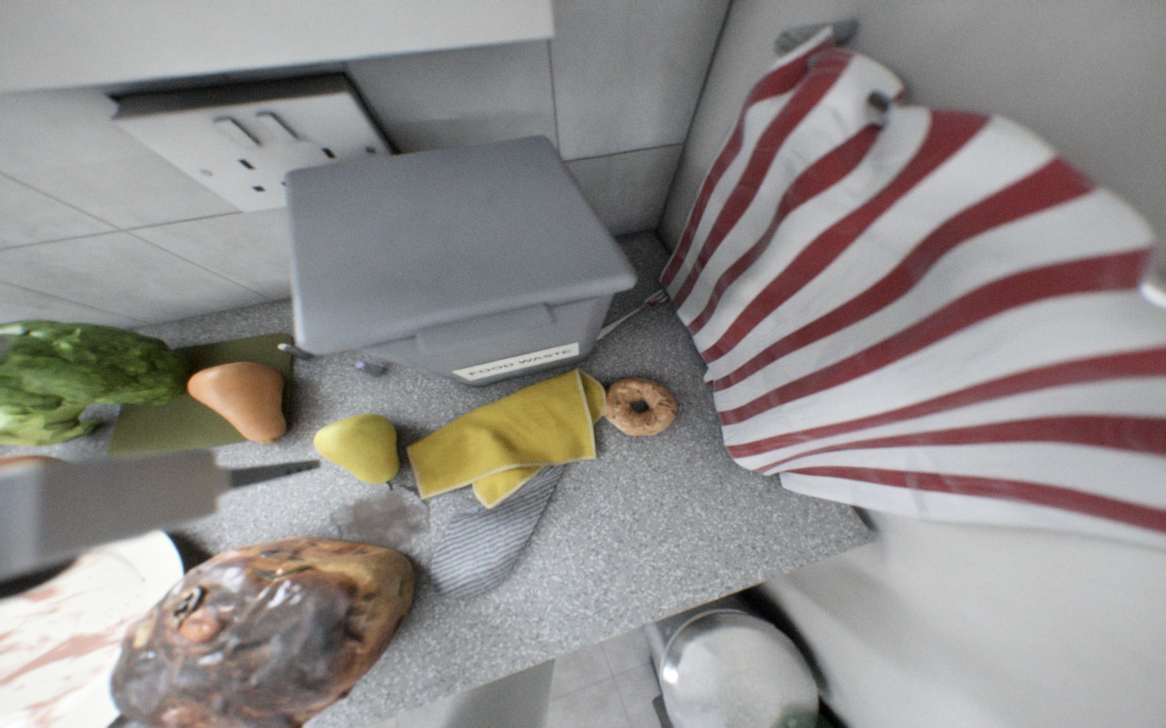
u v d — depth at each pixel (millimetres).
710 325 335
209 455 128
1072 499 138
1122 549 174
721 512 331
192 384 313
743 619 631
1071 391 123
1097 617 196
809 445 249
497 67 249
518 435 355
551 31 197
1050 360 113
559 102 286
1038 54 137
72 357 282
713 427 370
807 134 167
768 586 707
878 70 152
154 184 263
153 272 341
